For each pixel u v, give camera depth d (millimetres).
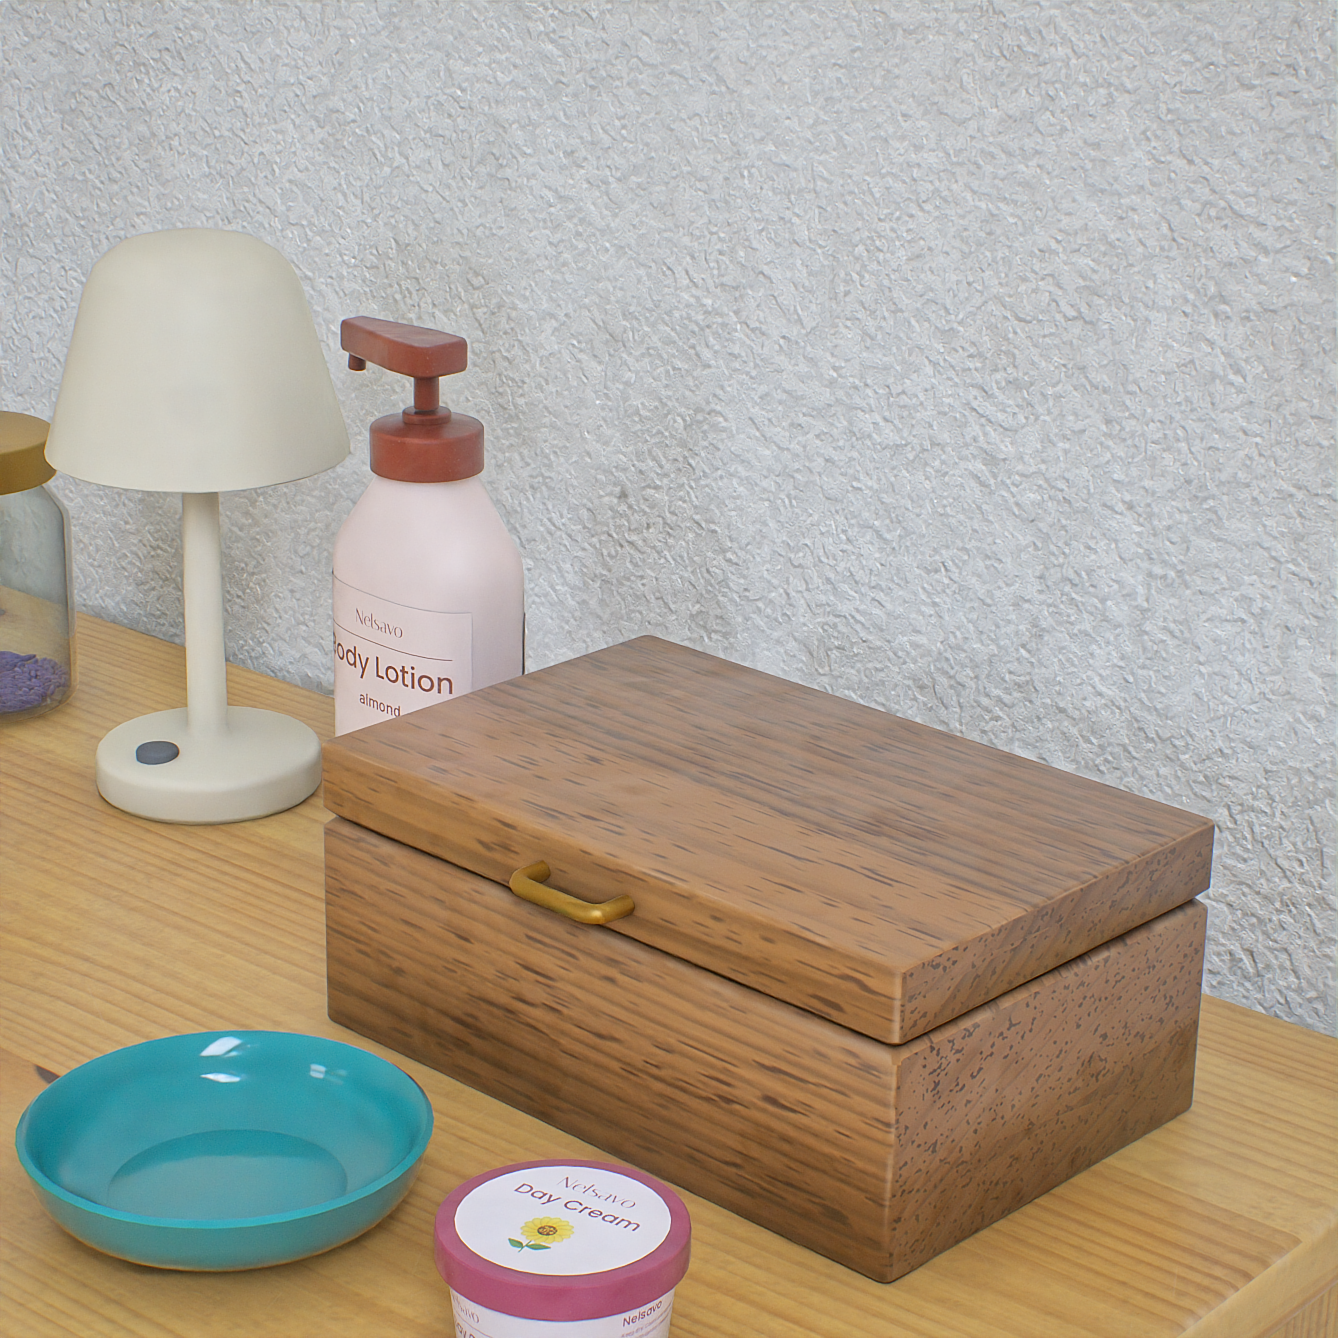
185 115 1210
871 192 1007
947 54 975
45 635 1277
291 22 1159
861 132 1004
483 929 891
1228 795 976
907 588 1038
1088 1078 862
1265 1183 869
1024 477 996
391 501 1012
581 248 1094
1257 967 985
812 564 1062
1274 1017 967
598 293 1094
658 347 1082
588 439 1114
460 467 1008
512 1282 733
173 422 1037
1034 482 994
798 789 894
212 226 1216
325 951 999
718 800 886
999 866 845
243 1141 867
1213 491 952
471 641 1010
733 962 824
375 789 910
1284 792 962
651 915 841
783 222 1033
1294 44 897
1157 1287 816
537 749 920
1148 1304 808
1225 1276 822
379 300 1166
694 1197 856
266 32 1169
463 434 1008
